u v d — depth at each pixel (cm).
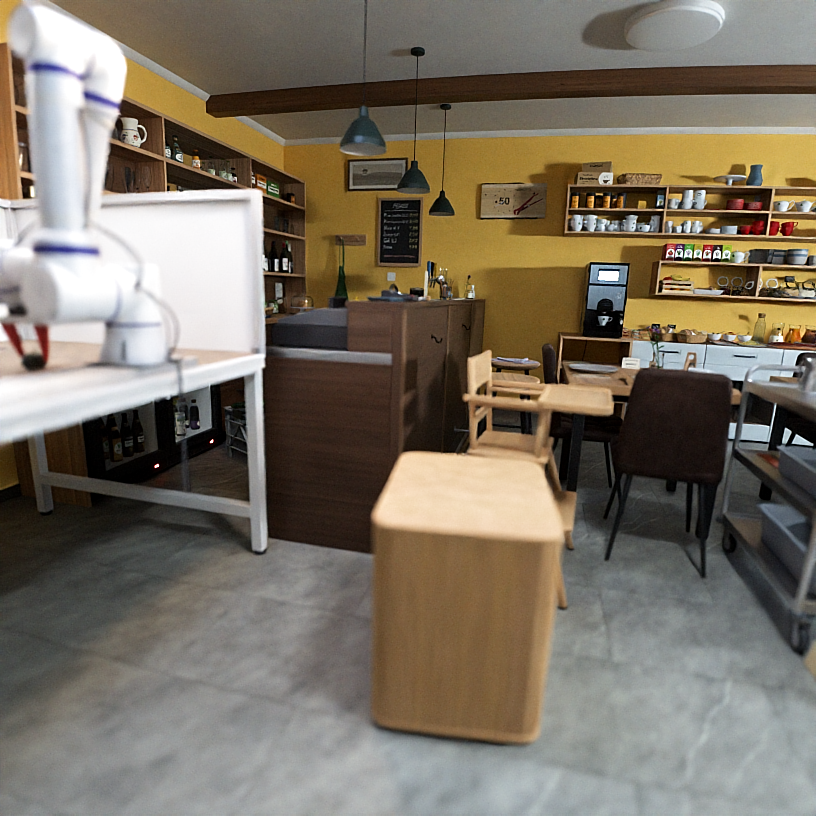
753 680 155.1
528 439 218.8
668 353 429.6
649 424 211.7
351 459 220.5
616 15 261.7
